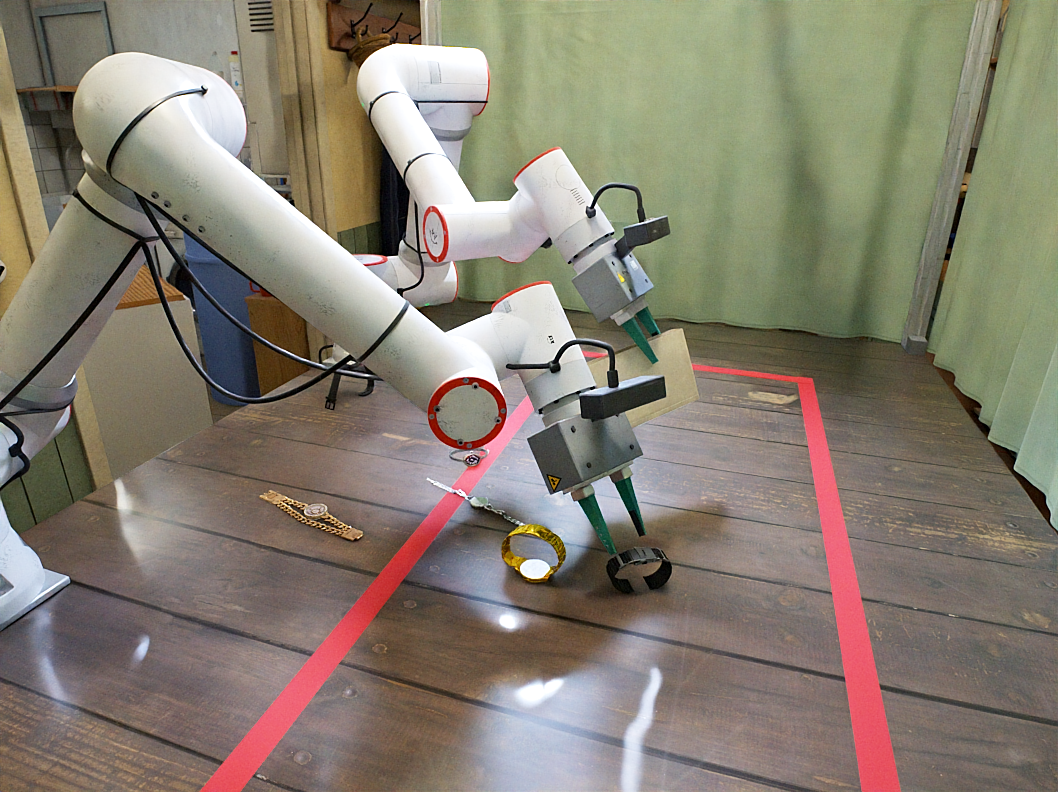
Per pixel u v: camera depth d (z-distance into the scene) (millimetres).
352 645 655
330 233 2356
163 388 2307
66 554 782
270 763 530
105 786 505
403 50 1090
